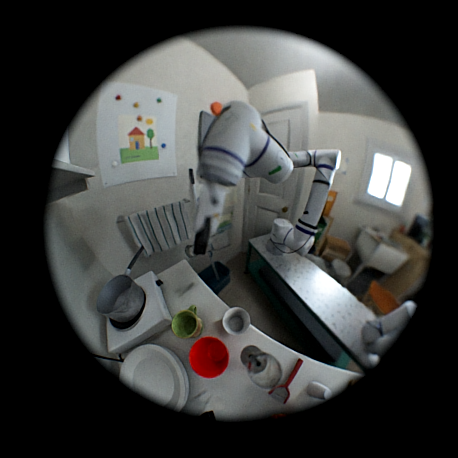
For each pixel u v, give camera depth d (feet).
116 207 0.922
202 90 1.064
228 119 0.351
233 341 0.615
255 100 1.973
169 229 1.718
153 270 1.756
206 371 0.232
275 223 2.271
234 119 0.358
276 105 1.713
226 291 3.179
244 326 0.707
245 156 0.506
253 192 3.722
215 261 3.669
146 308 0.601
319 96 1.260
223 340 0.619
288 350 0.471
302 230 1.675
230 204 3.519
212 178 0.520
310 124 1.532
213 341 0.563
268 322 2.112
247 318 0.695
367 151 1.477
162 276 1.255
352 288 2.214
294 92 1.206
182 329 0.596
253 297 2.971
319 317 0.907
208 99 1.306
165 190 1.627
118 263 1.040
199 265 3.113
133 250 1.312
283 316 1.838
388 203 1.422
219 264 3.745
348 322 0.611
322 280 1.553
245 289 3.284
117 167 0.738
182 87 0.765
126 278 0.653
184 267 1.522
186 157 1.714
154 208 1.394
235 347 0.557
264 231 4.050
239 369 0.351
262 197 3.546
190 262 2.742
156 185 1.441
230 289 3.268
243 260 4.744
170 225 1.720
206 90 1.118
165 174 1.489
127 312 0.386
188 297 1.042
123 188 0.948
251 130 0.415
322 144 2.777
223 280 3.044
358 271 2.046
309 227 1.576
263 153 0.533
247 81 1.427
